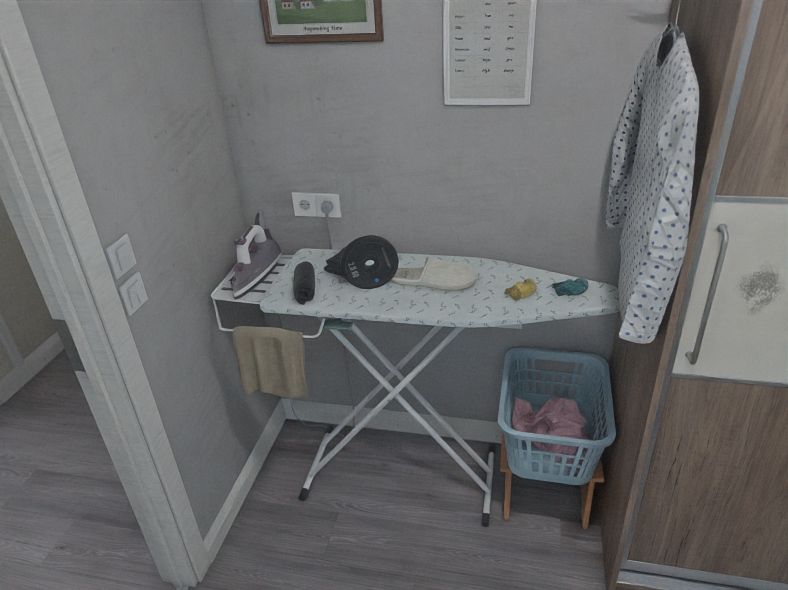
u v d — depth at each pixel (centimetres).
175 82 169.6
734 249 127.1
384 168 195.8
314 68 183.5
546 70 170.1
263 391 191.0
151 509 179.8
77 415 274.7
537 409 223.0
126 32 148.1
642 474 164.6
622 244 173.5
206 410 199.0
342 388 251.1
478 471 234.6
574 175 184.0
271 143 199.6
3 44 113.0
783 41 106.0
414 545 208.4
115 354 151.1
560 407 211.8
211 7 180.5
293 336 177.2
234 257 211.2
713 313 135.8
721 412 149.2
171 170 170.5
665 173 118.0
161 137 164.9
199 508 198.8
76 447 257.5
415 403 246.9
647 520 173.9
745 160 117.5
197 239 186.5
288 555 207.8
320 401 257.8
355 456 244.5
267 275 197.6
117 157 147.8
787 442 149.7
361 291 184.5
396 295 181.4
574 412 211.6
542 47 167.2
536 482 228.6
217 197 196.8
